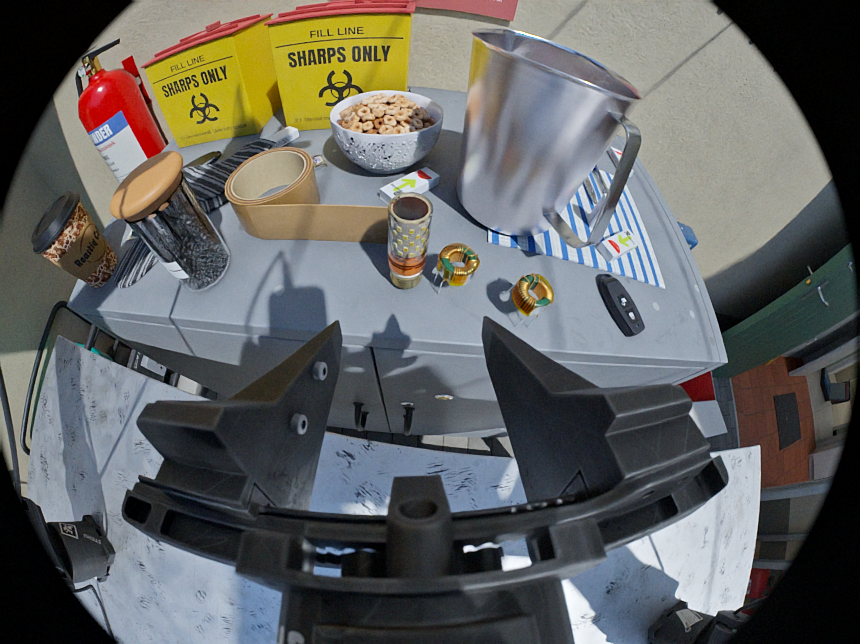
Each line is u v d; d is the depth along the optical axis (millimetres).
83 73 153
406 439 1141
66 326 645
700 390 937
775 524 656
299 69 263
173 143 350
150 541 145
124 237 259
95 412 180
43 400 164
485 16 302
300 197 248
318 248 265
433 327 242
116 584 111
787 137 243
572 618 153
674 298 286
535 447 85
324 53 248
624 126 134
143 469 171
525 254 283
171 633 106
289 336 245
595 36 289
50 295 545
